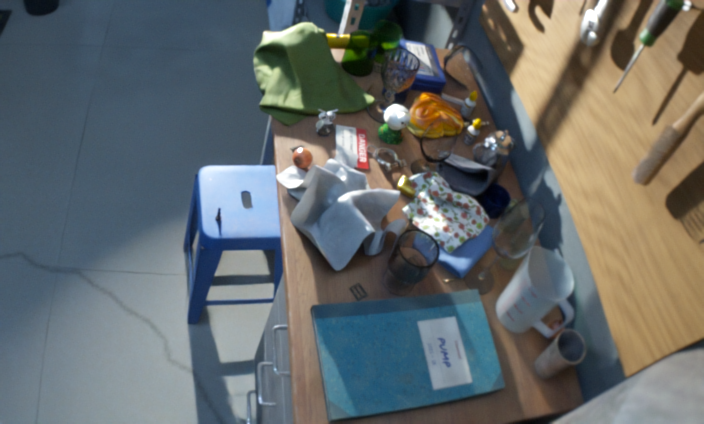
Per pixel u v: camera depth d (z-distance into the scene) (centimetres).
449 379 87.1
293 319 96.1
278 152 122.0
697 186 65.9
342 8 195.9
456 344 91.8
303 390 87.2
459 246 107.7
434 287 102.0
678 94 70.2
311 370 89.8
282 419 107.5
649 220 75.9
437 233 108.4
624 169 83.9
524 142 123.4
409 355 90.2
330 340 91.6
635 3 79.6
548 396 86.0
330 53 138.2
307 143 124.5
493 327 96.4
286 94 132.4
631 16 81.0
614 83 87.2
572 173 101.2
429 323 94.6
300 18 238.8
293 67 134.8
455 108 137.3
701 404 35.4
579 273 96.8
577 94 99.9
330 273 102.9
